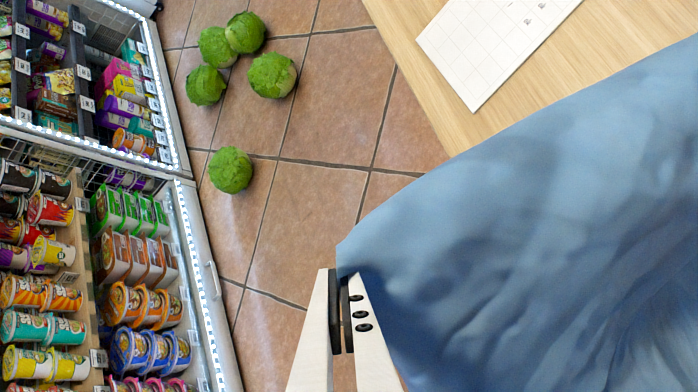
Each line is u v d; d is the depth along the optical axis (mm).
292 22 2293
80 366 1747
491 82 491
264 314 2028
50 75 2512
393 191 1761
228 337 2077
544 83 461
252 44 2314
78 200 2090
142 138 2535
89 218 2253
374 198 1806
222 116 2482
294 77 2145
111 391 1758
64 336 1781
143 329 2008
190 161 2574
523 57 476
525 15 484
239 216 2249
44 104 2335
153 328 2112
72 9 2788
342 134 1965
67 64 2682
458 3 534
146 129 2592
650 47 411
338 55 2067
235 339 2103
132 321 2069
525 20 482
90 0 2898
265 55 2129
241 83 2440
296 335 1902
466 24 523
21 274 2062
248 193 2243
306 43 2204
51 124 2336
